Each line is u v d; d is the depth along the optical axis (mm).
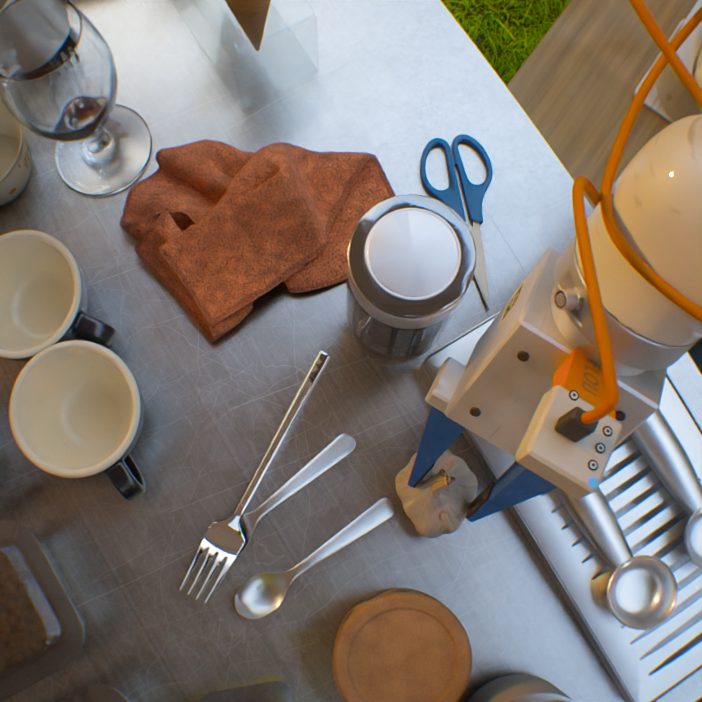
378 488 615
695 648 568
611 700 585
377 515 607
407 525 610
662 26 870
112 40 683
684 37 370
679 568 579
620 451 595
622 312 364
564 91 854
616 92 854
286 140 664
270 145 617
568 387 370
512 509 597
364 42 680
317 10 686
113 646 595
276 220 605
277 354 633
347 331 636
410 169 659
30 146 666
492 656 592
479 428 464
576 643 593
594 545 566
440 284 458
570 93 854
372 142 663
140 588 603
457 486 572
